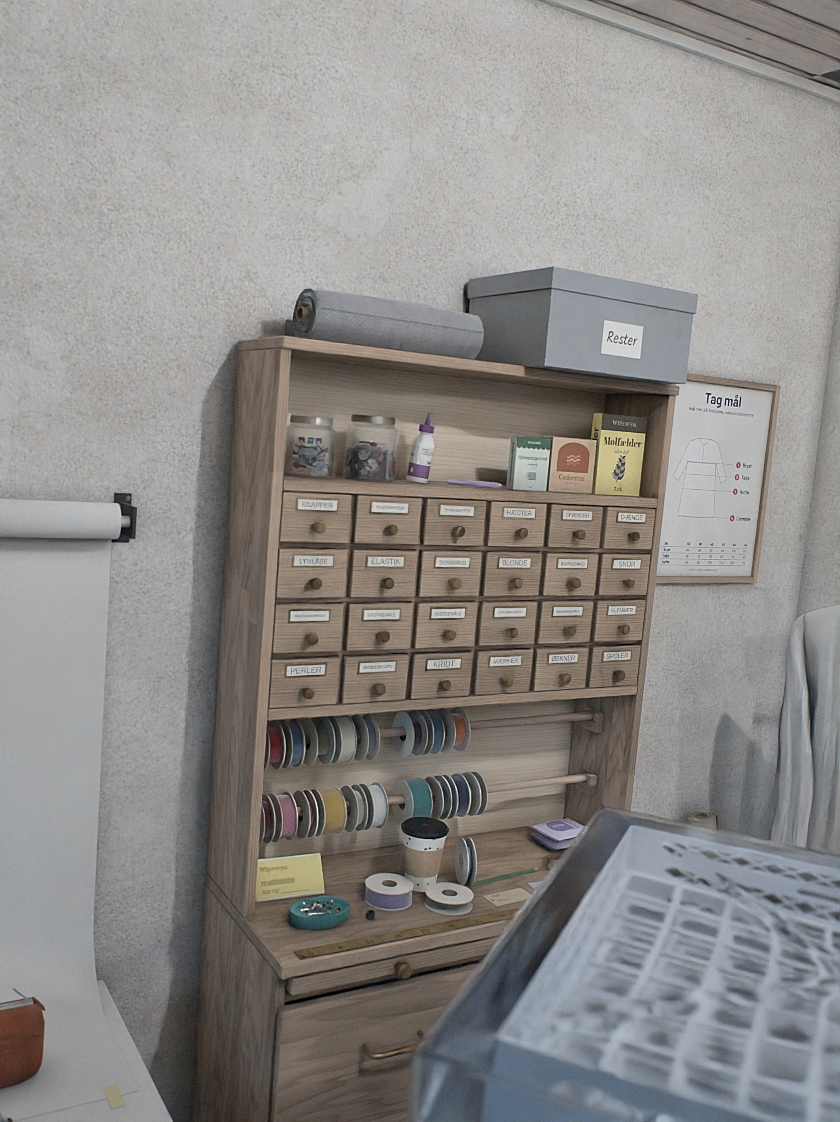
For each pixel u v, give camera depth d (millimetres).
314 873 1784
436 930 1676
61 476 1628
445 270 1911
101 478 1659
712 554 2342
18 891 1657
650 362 1845
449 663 1798
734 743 2476
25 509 1531
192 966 1859
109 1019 1649
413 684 1770
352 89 1773
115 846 1757
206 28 1640
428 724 1906
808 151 2320
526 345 1772
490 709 2082
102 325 1626
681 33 2077
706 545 2328
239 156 1694
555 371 1812
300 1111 1591
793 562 2488
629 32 2037
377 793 1873
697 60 2130
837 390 2425
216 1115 1773
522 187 1967
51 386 1602
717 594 2377
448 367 1706
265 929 1639
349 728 1816
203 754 1812
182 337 1690
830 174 2364
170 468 1711
